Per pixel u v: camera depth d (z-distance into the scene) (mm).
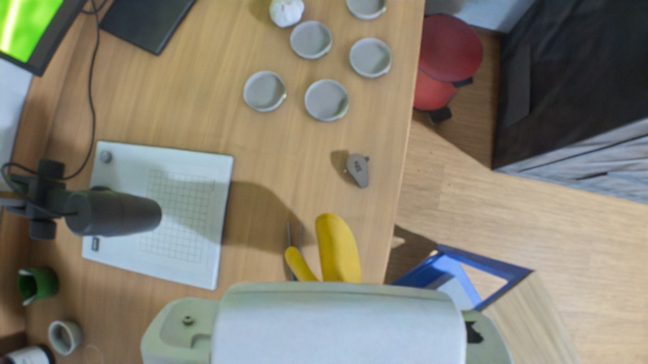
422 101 1282
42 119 489
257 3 512
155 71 510
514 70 1221
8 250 443
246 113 492
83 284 481
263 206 476
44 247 492
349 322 76
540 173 1212
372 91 484
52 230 332
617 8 615
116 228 312
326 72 491
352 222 466
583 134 747
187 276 460
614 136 654
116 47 522
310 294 83
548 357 571
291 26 503
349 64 490
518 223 1320
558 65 910
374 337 75
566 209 1310
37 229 317
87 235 277
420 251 1336
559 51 897
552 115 923
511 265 693
